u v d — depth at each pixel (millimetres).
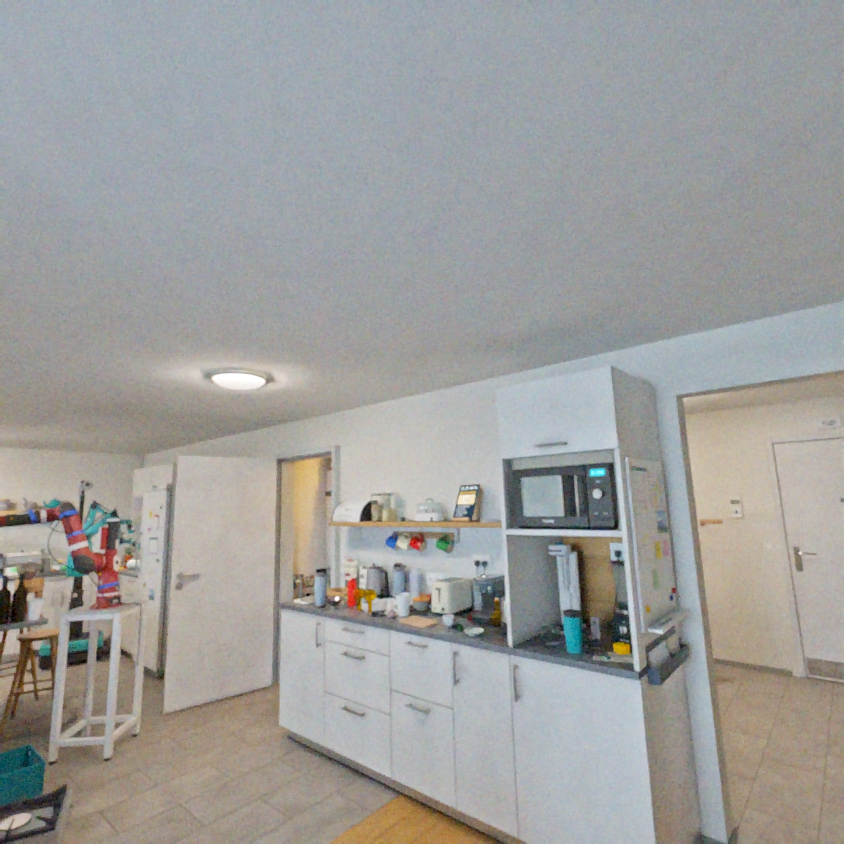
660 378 2585
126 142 1083
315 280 1776
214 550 4256
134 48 863
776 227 1515
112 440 5620
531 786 2163
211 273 1699
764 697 3840
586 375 2200
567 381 2257
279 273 1714
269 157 1143
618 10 823
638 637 1966
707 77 961
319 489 5341
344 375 3098
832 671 4106
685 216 1440
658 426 2566
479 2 802
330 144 1108
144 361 2679
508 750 2253
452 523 3095
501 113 1034
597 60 916
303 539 5106
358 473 4056
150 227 1411
